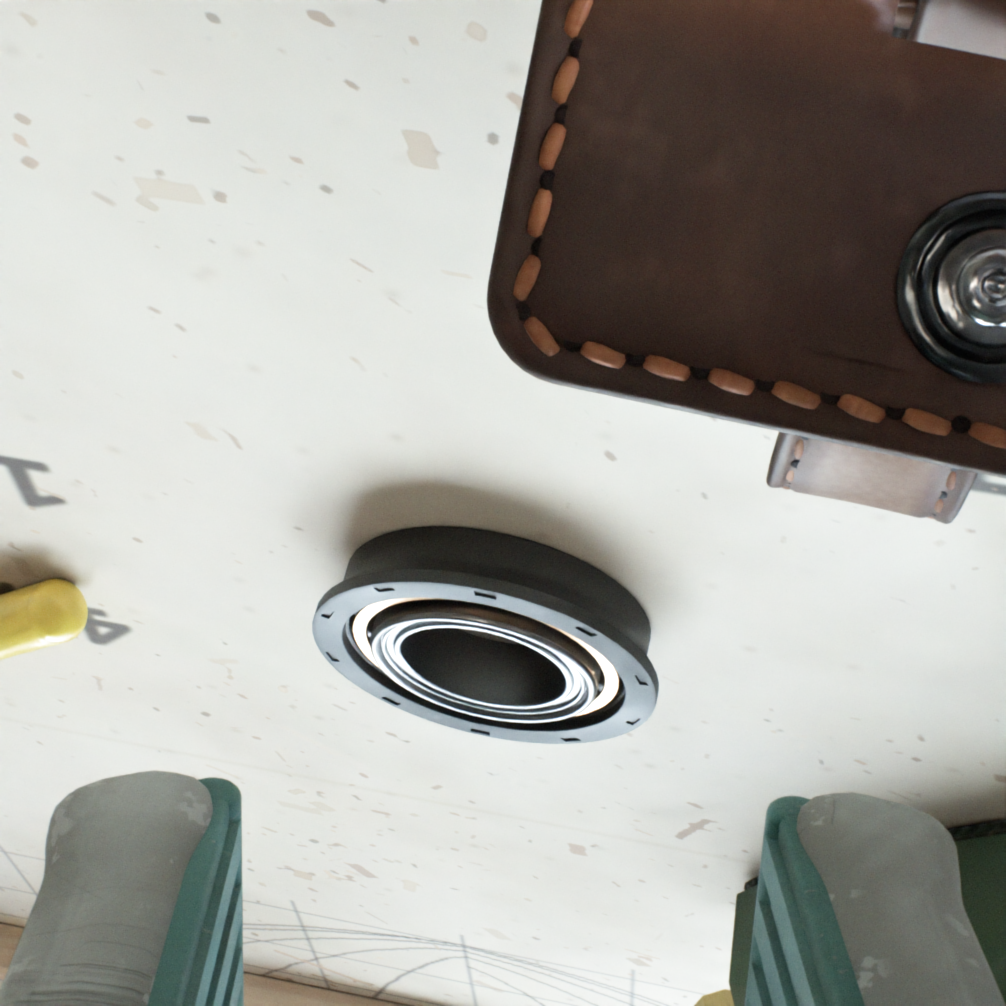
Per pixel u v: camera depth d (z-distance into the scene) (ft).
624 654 0.614
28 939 0.427
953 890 0.457
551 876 0.884
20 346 0.580
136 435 0.612
